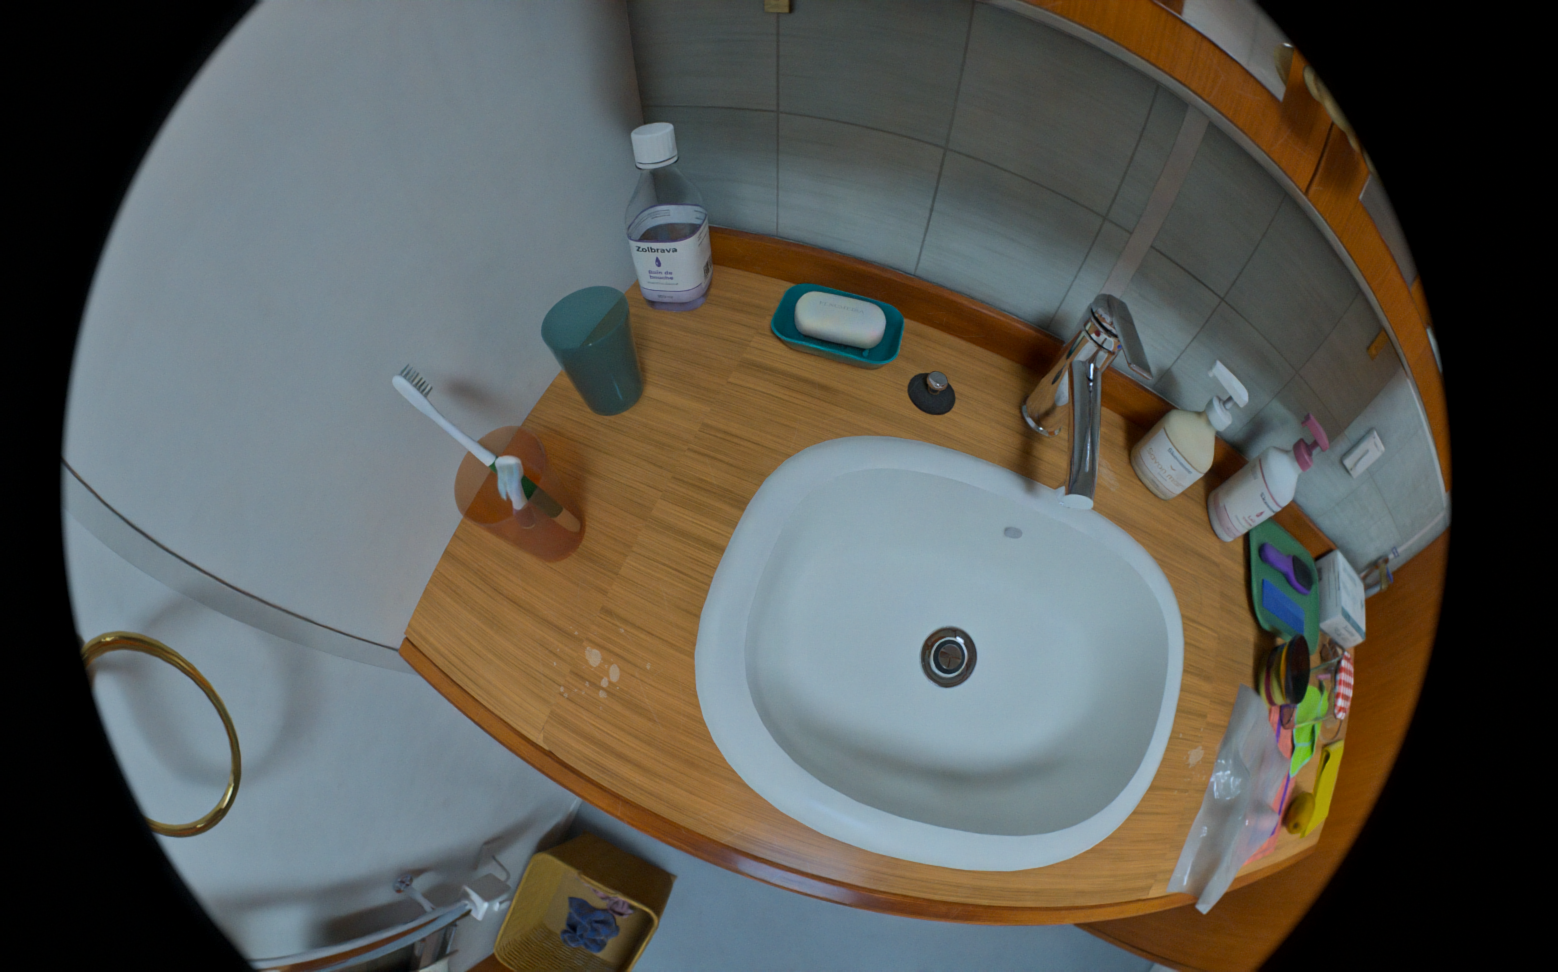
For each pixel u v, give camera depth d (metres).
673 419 0.403
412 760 0.337
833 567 0.464
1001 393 0.413
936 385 0.385
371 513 0.259
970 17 0.166
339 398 0.204
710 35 0.251
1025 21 0.146
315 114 0.086
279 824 0.131
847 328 0.400
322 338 0.175
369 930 0.194
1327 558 0.254
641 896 0.658
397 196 0.180
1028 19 0.143
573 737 0.286
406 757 0.327
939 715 0.400
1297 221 0.101
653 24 0.247
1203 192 0.167
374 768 0.277
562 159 0.299
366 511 0.254
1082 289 0.326
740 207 0.427
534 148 0.265
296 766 0.175
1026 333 0.391
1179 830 0.197
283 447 0.168
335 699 0.233
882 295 0.442
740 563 0.335
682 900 0.810
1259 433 0.285
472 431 0.347
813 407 0.406
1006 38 0.168
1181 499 0.356
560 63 0.226
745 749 0.277
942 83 0.230
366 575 0.264
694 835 0.255
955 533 0.430
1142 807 0.223
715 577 0.339
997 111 0.230
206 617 0.108
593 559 0.348
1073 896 0.196
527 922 0.650
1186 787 0.219
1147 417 0.378
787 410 0.405
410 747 0.334
